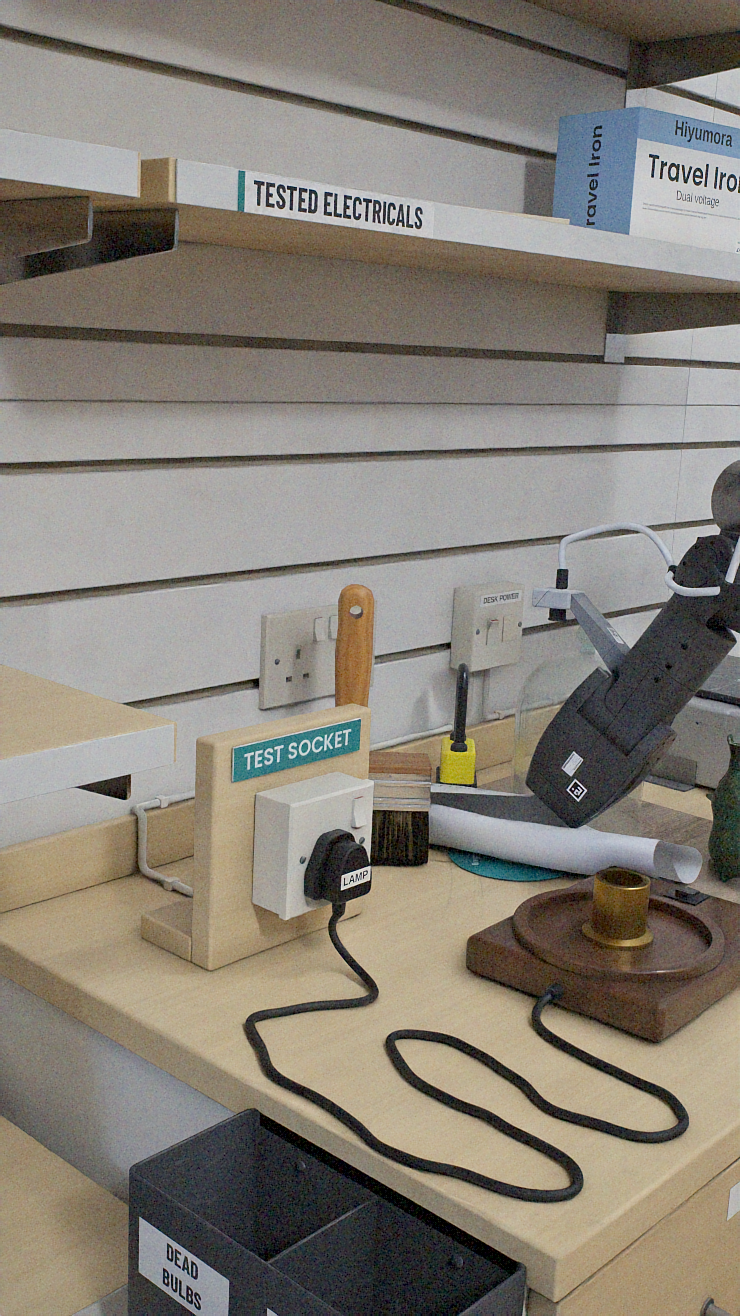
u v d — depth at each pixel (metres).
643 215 1.286
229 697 1.229
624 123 1.270
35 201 0.807
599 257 1.105
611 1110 0.833
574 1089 0.855
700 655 1.121
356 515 1.307
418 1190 0.757
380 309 1.280
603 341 1.552
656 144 1.278
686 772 1.477
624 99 1.498
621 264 1.129
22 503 1.036
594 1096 0.848
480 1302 0.682
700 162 1.321
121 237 0.855
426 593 1.404
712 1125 0.822
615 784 1.156
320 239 1.010
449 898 1.145
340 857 0.975
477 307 1.381
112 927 1.057
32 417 1.029
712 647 1.118
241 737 0.971
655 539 1.179
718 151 1.334
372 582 1.341
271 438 1.209
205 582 1.200
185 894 1.127
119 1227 0.893
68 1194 0.925
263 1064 0.858
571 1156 0.783
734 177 1.357
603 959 0.972
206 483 1.164
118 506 1.102
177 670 1.179
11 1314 0.809
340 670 1.178
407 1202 0.765
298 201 0.860
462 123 1.316
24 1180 0.938
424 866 1.214
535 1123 0.815
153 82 1.053
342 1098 0.832
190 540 1.163
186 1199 0.816
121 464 1.111
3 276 0.946
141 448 1.108
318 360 1.234
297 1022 0.923
